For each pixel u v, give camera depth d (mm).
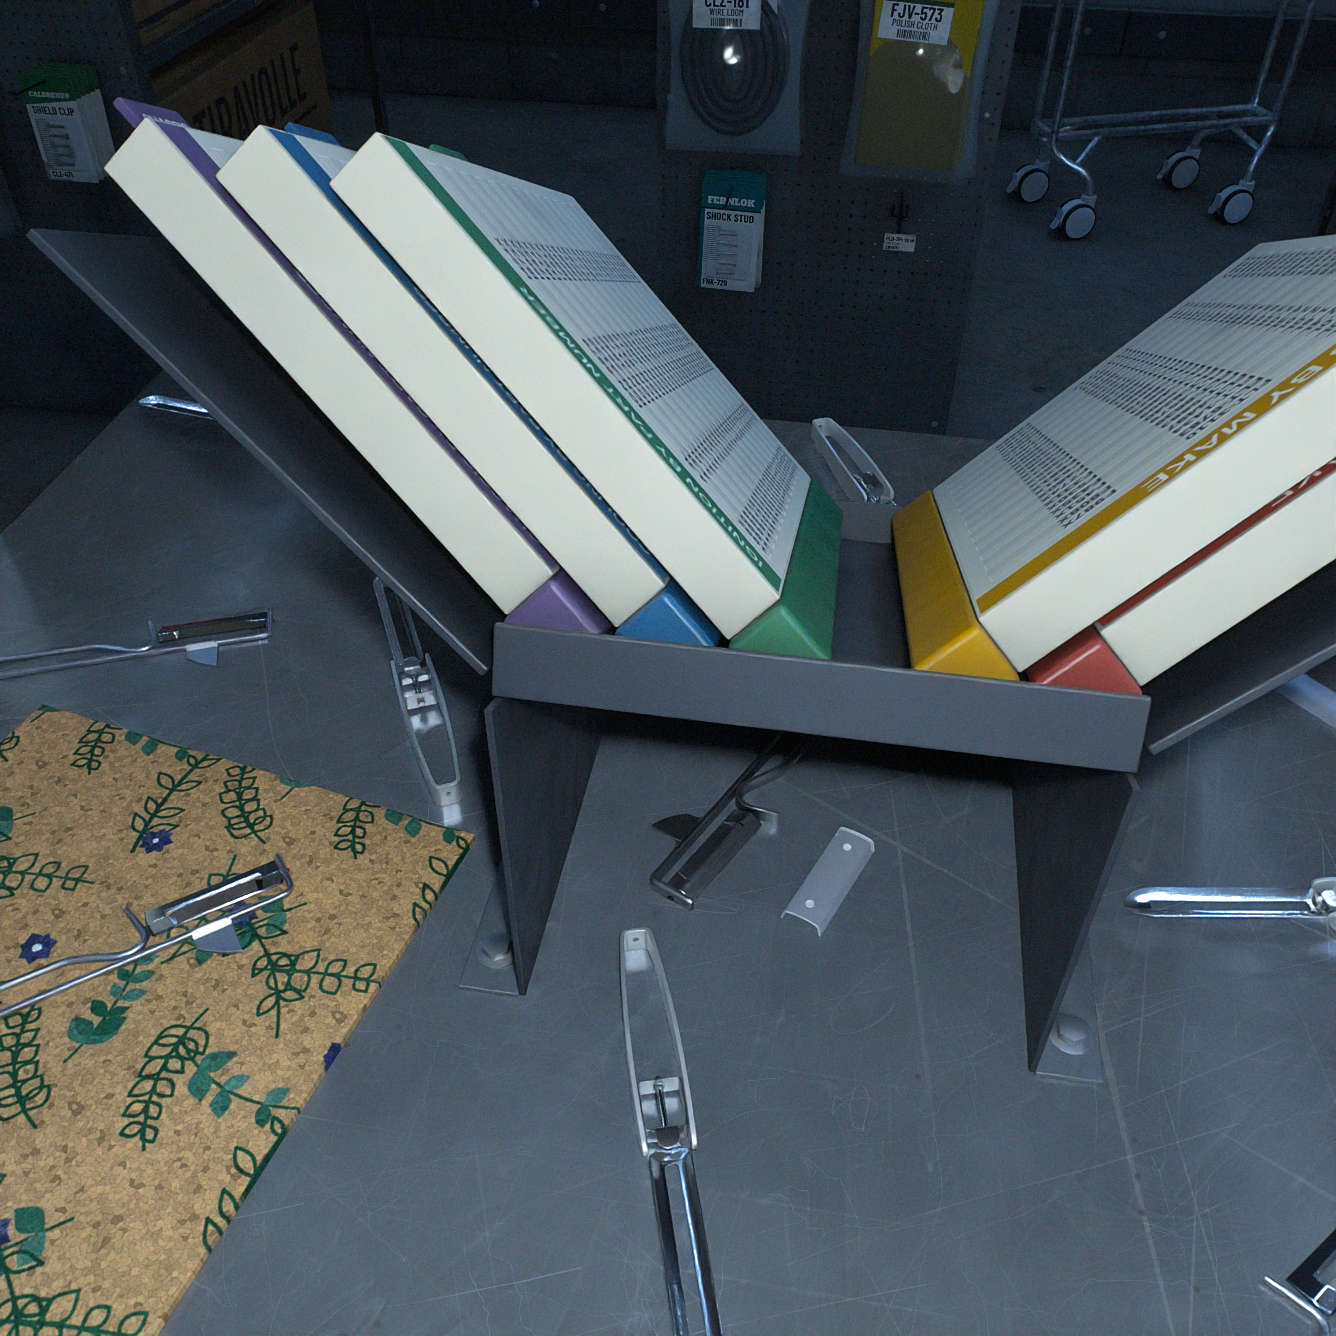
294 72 2994
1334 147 4268
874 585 612
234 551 773
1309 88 4163
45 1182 463
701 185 2316
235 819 599
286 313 422
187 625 715
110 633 712
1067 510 452
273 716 661
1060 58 4229
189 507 809
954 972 541
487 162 4127
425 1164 474
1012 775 622
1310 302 460
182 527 792
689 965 543
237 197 414
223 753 639
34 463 2705
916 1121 488
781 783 626
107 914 556
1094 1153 479
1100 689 409
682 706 416
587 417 417
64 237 422
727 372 2558
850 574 631
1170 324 609
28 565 761
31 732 644
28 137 2446
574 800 588
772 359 2528
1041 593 411
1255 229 3732
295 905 560
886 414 2560
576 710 568
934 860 588
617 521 433
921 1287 441
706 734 652
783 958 546
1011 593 415
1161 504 397
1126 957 547
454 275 410
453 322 415
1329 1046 514
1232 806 616
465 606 452
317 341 424
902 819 608
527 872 503
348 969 535
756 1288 440
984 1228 457
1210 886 577
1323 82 4145
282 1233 454
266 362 475
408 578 433
